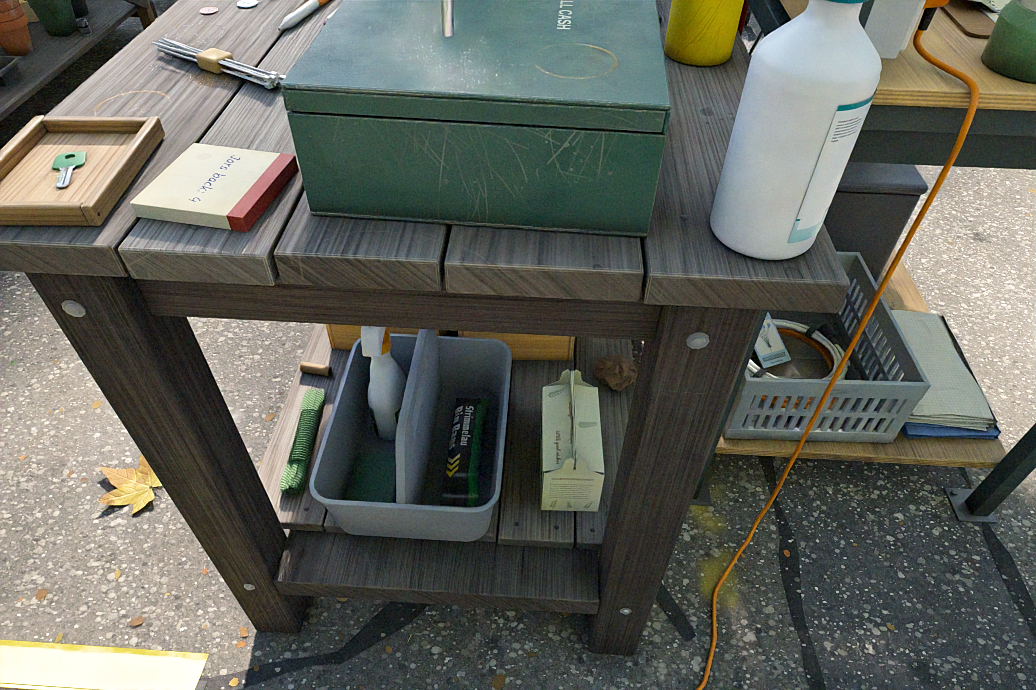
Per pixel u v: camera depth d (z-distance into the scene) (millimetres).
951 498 1194
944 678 985
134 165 514
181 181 494
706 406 587
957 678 985
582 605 884
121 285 538
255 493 821
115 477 1196
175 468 708
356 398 1008
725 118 599
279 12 761
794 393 1046
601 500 957
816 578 1090
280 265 463
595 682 975
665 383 569
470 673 982
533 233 476
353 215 482
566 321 558
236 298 561
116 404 635
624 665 992
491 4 516
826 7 362
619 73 433
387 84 417
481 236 473
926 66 681
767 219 431
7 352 1417
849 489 1209
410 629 1025
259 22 740
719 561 1109
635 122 412
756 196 425
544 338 1106
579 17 499
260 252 457
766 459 1251
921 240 1734
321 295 553
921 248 1710
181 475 717
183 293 561
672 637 1021
